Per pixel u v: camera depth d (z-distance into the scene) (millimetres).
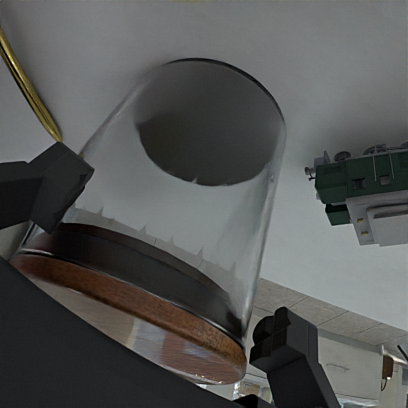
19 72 140
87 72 152
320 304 2025
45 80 155
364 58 130
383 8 107
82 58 144
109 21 125
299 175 199
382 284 286
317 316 2180
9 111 176
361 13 112
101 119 181
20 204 67
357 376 2242
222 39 133
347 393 2136
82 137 195
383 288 291
